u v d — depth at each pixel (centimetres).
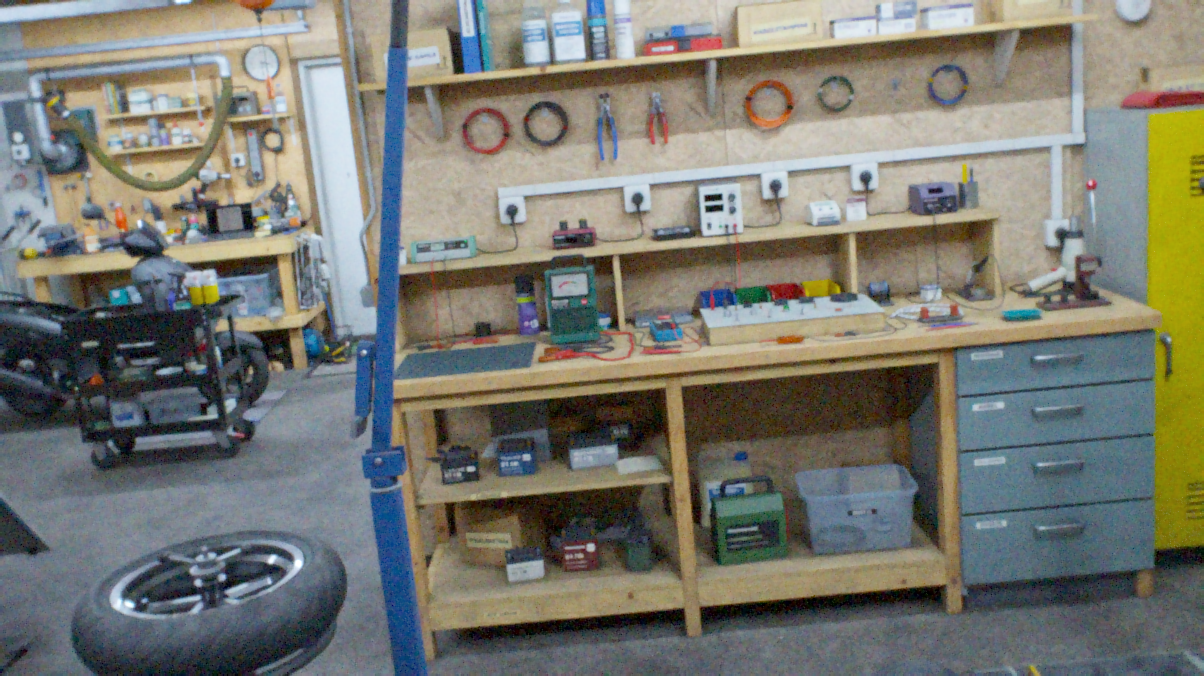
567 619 377.8
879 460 402.5
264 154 823.6
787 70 381.2
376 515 202.2
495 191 388.8
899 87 382.5
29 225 831.0
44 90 813.3
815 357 334.9
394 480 202.3
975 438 342.8
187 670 185.5
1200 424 358.6
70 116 785.6
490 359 353.2
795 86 382.3
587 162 387.0
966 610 358.0
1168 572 370.3
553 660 351.4
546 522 413.0
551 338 365.5
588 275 359.9
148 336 579.3
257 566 220.2
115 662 186.7
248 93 798.3
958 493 348.3
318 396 709.8
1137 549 350.5
